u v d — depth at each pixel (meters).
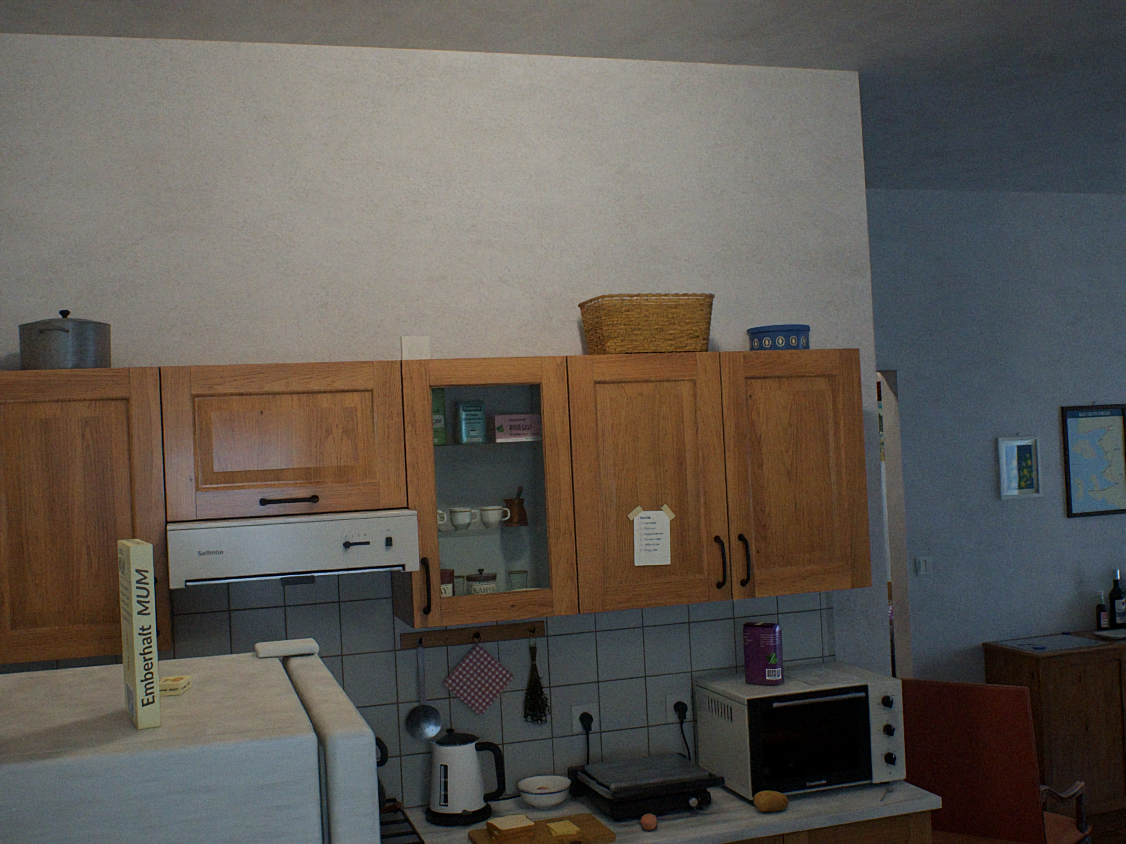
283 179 3.483
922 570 5.974
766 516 3.522
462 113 3.643
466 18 3.373
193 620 3.362
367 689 3.494
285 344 3.469
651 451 3.427
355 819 1.265
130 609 1.320
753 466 3.523
